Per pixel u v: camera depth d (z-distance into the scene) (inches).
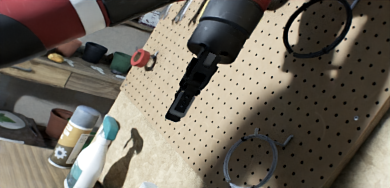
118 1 21.40
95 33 117.38
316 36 32.31
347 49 29.77
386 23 27.91
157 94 46.67
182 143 40.70
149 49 51.10
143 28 111.44
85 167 45.37
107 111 129.54
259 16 28.57
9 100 117.34
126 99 53.49
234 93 37.38
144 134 47.92
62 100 122.90
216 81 39.76
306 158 29.60
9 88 115.82
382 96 26.61
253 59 36.89
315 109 30.34
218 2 27.99
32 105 120.38
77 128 49.81
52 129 116.04
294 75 32.82
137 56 49.44
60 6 20.69
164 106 44.93
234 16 27.48
